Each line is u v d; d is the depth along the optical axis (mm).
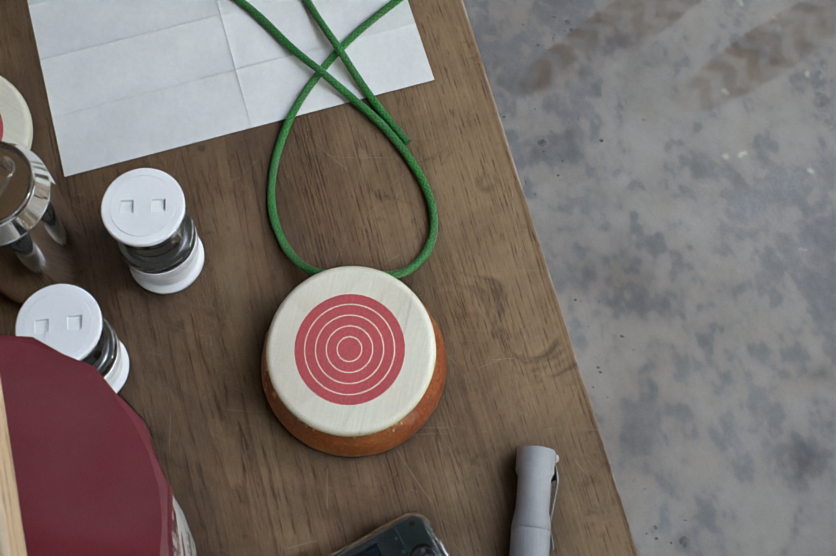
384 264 912
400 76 963
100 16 988
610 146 1929
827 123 1934
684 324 1828
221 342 894
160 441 871
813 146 1921
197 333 897
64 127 955
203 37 979
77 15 989
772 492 1742
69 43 981
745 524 1727
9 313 906
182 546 752
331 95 959
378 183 934
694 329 1825
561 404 873
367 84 962
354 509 851
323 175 937
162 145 948
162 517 663
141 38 981
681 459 1760
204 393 882
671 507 1738
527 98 1961
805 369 1801
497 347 888
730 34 1991
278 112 955
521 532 822
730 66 1972
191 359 891
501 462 860
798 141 1924
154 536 660
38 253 834
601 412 1786
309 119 954
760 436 1769
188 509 854
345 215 926
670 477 1752
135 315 903
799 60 1972
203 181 938
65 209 852
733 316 1831
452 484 855
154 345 895
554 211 1894
